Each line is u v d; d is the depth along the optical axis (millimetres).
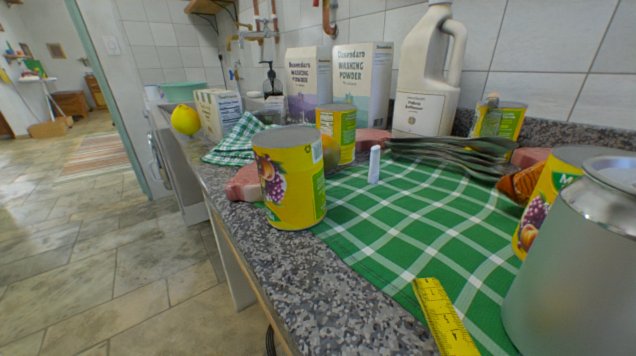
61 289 1261
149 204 2012
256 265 226
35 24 5421
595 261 107
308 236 262
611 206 103
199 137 623
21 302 1195
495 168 414
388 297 193
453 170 408
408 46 485
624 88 366
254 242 255
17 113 3803
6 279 1327
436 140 415
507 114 397
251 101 1428
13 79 4029
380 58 562
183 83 1685
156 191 2071
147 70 1753
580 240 112
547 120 435
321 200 272
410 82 501
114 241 1597
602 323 110
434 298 168
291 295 196
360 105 626
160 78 1814
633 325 103
